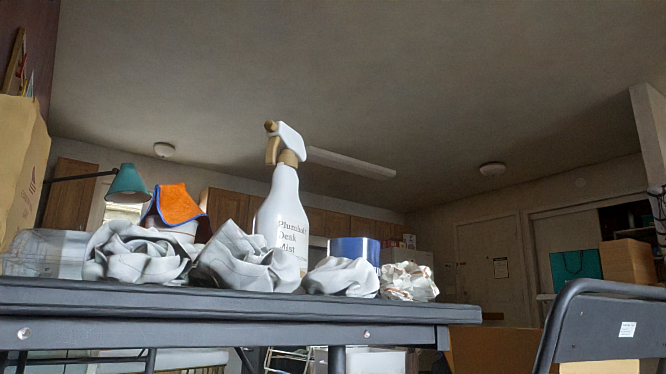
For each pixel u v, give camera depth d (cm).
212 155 468.2
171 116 378.8
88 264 36.3
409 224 683.4
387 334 44.9
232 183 528.9
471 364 84.5
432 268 598.8
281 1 237.8
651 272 271.1
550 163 466.5
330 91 330.5
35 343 27.6
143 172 468.9
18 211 62.7
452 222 611.3
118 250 37.1
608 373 79.5
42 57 214.5
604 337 72.5
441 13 243.9
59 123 398.6
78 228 391.3
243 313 32.1
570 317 66.6
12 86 133.7
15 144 60.6
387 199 621.0
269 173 522.0
